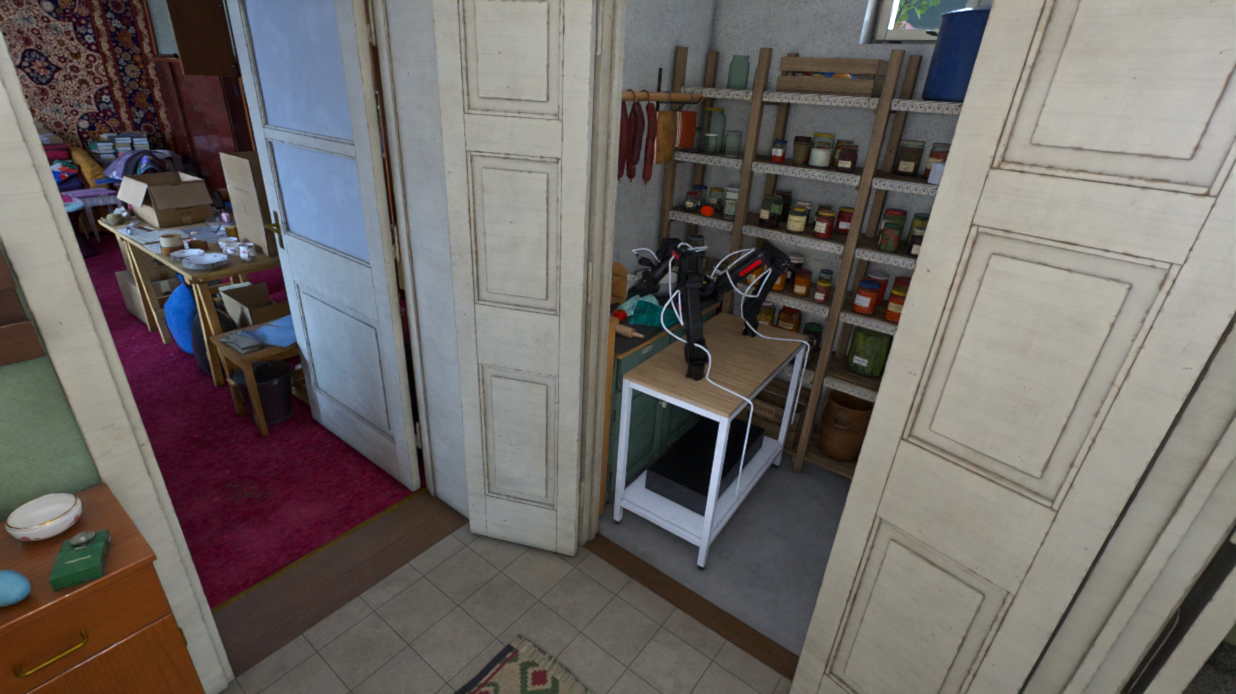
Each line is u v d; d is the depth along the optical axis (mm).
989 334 1066
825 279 2673
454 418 2181
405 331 4030
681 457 2420
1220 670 1906
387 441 2492
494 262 1767
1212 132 795
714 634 1930
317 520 2315
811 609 2044
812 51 2452
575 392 1886
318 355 2679
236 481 2503
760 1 2519
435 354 2122
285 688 1687
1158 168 845
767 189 2722
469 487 2185
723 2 2618
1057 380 1000
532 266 1741
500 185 1659
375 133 1867
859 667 1491
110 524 1161
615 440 2320
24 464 1164
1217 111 787
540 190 1636
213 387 3208
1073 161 917
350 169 2019
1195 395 913
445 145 1645
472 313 1858
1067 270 953
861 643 1467
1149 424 914
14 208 1034
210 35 4841
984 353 1080
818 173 2280
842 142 2388
